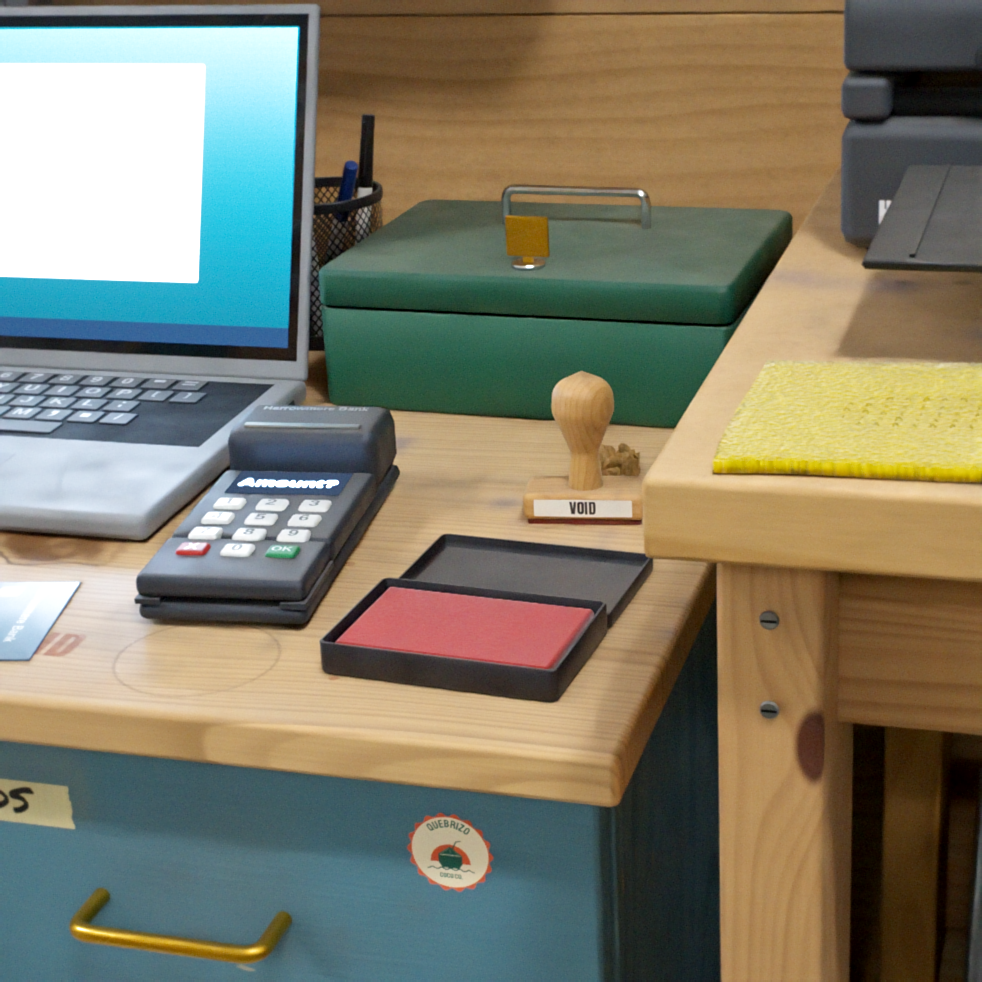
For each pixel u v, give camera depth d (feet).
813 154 4.285
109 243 4.112
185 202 4.058
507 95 4.433
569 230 4.091
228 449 3.488
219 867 2.977
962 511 2.118
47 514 3.423
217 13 4.018
